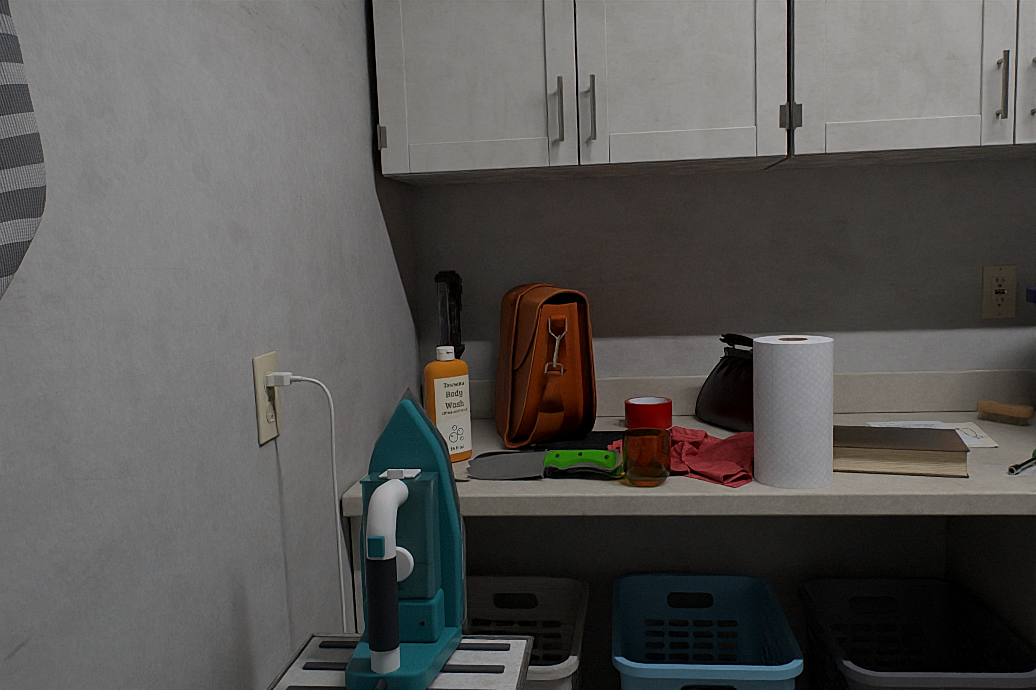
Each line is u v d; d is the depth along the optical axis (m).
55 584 0.700
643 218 1.897
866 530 1.927
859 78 1.520
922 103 1.514
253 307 1.091
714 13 1.533
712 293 1.900
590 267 1.922
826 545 1.940
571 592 1.843
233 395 1.029
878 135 1.522
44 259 0.696
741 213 1.873
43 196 0.616
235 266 1.043
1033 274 1.823
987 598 1.695
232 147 1.043
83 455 0.740
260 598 1.091
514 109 1.591
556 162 1.588
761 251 1.878
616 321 1.931
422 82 1.604
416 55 1.599
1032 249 1.817
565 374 1.633
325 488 1.338
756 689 1.442
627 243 1.907
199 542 0.938
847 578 1.786
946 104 1.510
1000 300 1.831
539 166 1.593
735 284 1.893
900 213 1.837
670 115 1.563
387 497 0.842
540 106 1.586
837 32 1.515
